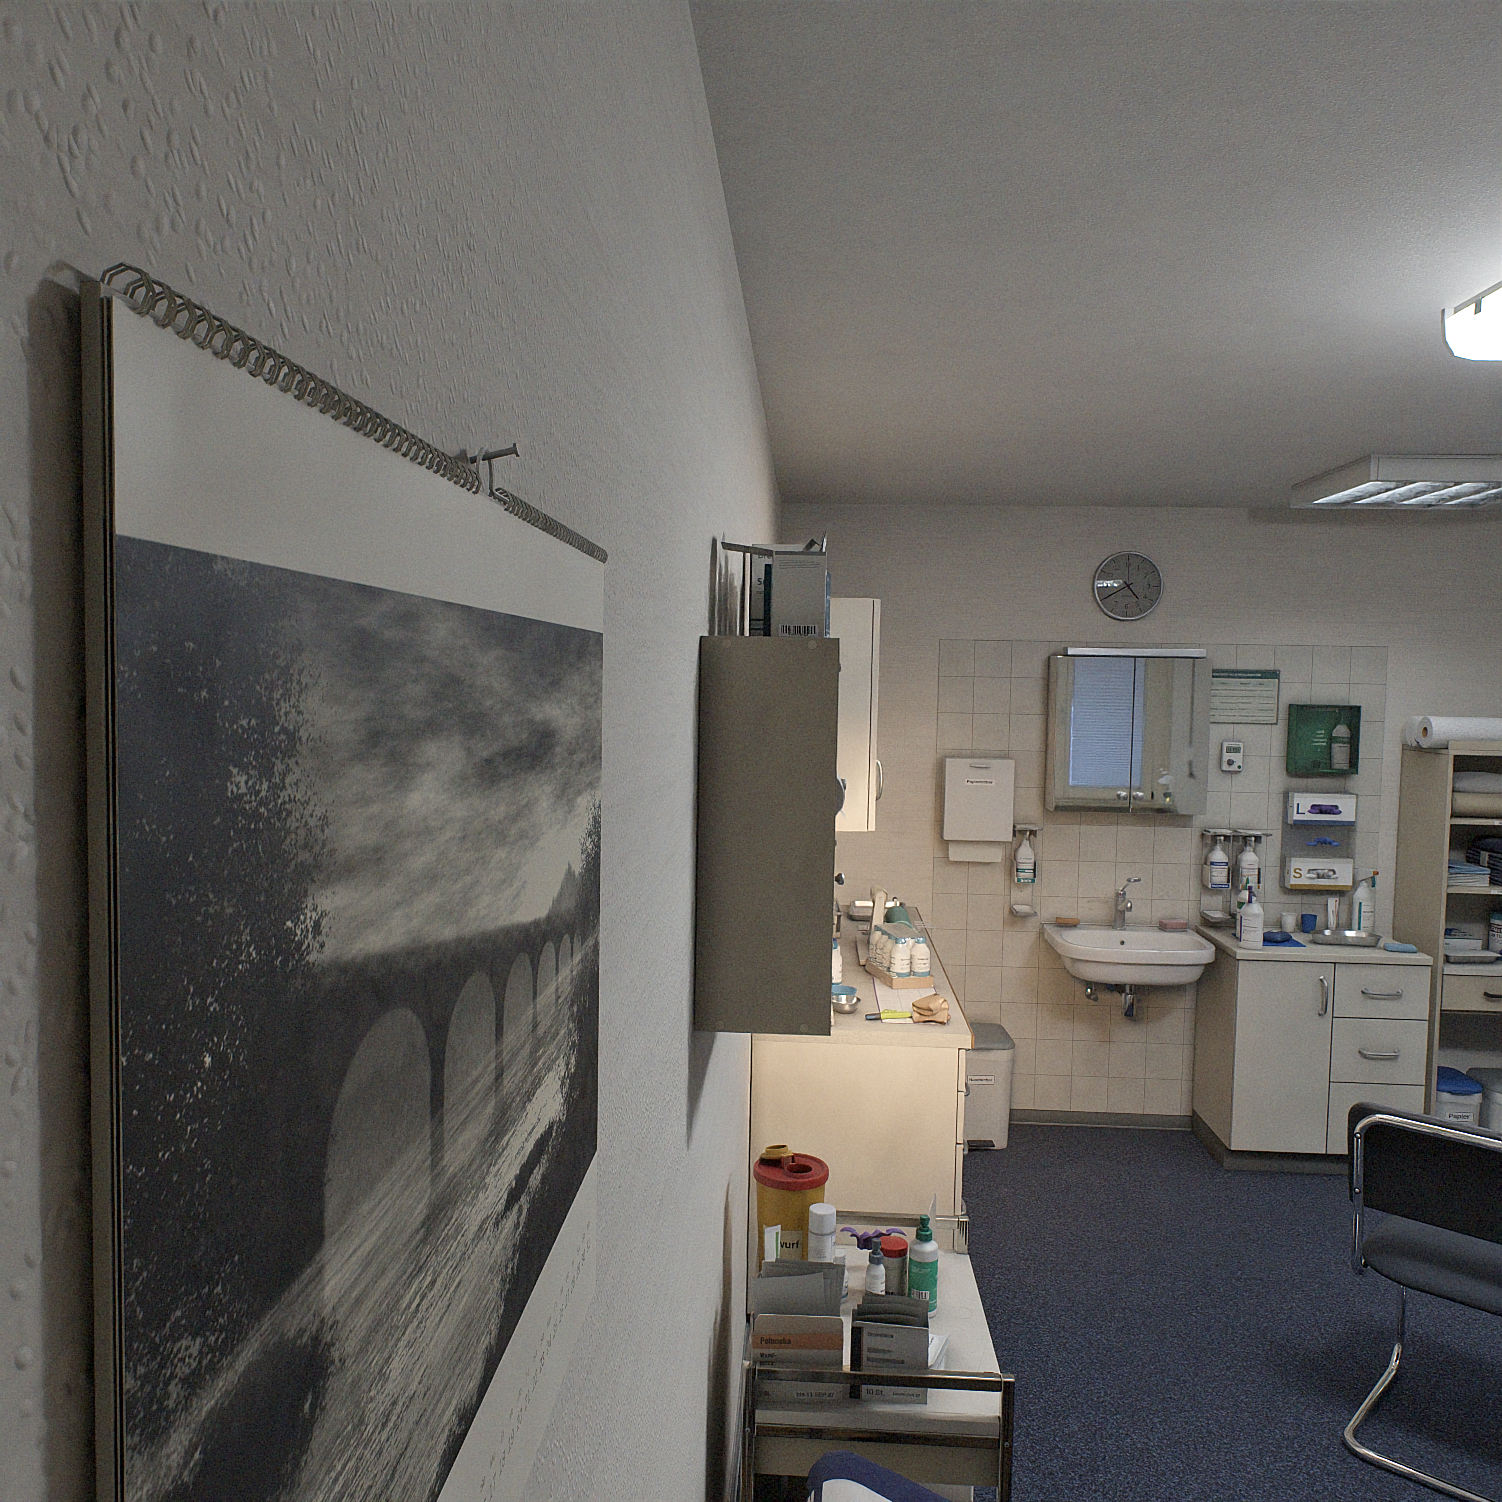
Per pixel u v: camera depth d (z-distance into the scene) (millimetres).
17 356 227
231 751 293
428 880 447
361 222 395
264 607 309
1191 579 5015
